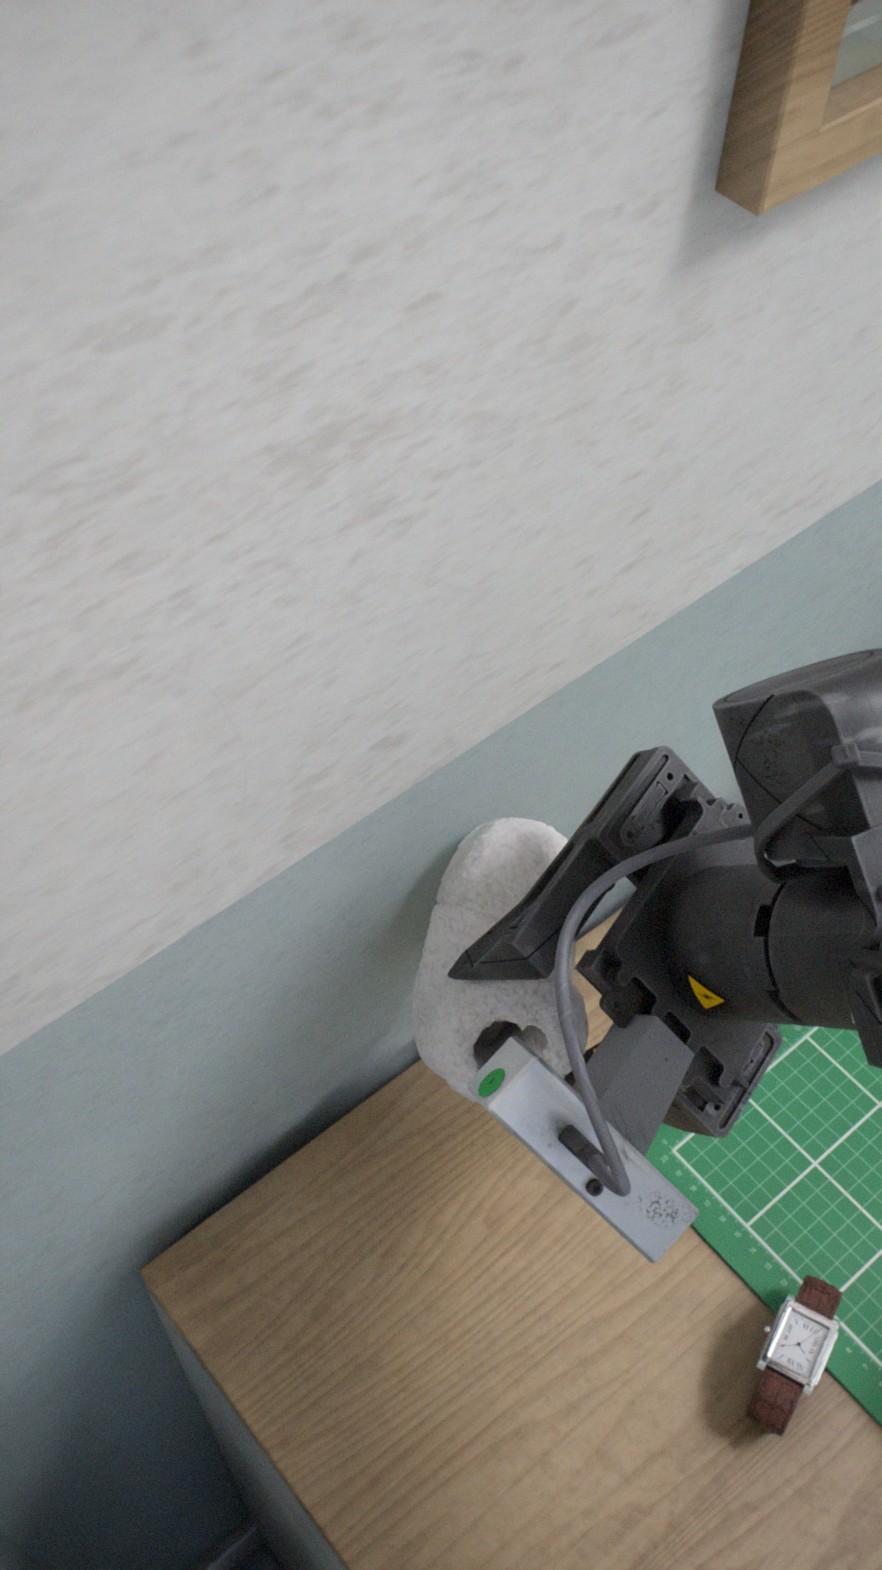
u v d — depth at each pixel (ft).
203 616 1.437
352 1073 2.479
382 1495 2.102
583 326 1.543
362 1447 2.140
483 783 2.090
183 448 1.272
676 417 1.790
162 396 1.217
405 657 1.734
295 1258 2.305
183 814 1.639
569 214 1.410
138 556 1.322
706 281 1.641
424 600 1.682
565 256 1.448
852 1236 2.329
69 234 1.058
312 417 1.355
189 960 1.858
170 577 1.369
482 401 1.511
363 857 1.992
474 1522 2.082
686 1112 1.817
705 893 1.705
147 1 0.981
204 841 1.704
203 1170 2.325
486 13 1.181
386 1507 2.093
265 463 1.354
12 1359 2.309
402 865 2.088
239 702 1.571
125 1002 1.820
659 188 1.477
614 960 1.719
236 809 1.705
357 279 1.279
